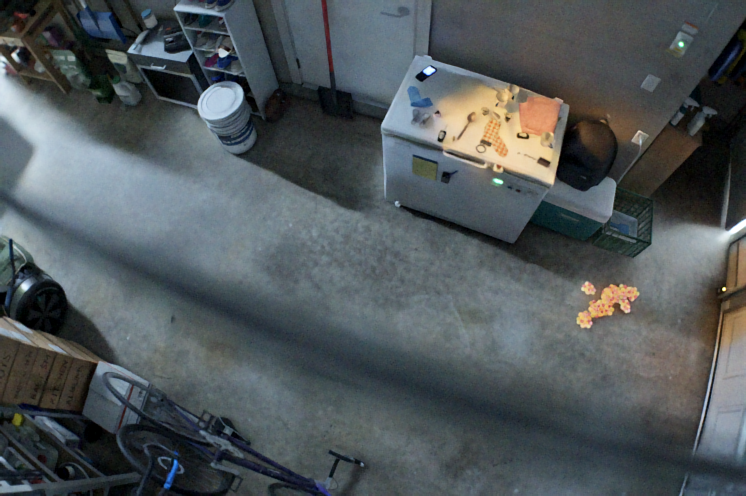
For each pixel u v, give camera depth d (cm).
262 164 321.6
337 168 319.5
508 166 220.9
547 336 279.7
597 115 244.5
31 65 336.3
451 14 219.5
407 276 293.7
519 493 247.5
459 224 301.0
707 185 315.9
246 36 263.7
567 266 294.7
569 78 228.3
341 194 312.8
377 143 325.9
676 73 189.3
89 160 328.1
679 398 262.5
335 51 280.1
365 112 331.0
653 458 32.8
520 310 285.6
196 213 309.7
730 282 282.5
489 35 223.6
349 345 37.6
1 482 130.5
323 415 265.5
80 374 235.4
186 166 322.7
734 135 325.1
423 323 283.7
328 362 37.1
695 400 261.2
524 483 249.5
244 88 301.2
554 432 34.3
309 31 268.9
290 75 321.0
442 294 289.6
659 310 283.3
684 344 274.8
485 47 232.9
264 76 307.5
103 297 289.4
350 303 288.2
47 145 336.0
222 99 283.9
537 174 219.3
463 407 35.5
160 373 272.6
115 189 318.0
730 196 307.2
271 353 277.9
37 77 340.8
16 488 135.0
